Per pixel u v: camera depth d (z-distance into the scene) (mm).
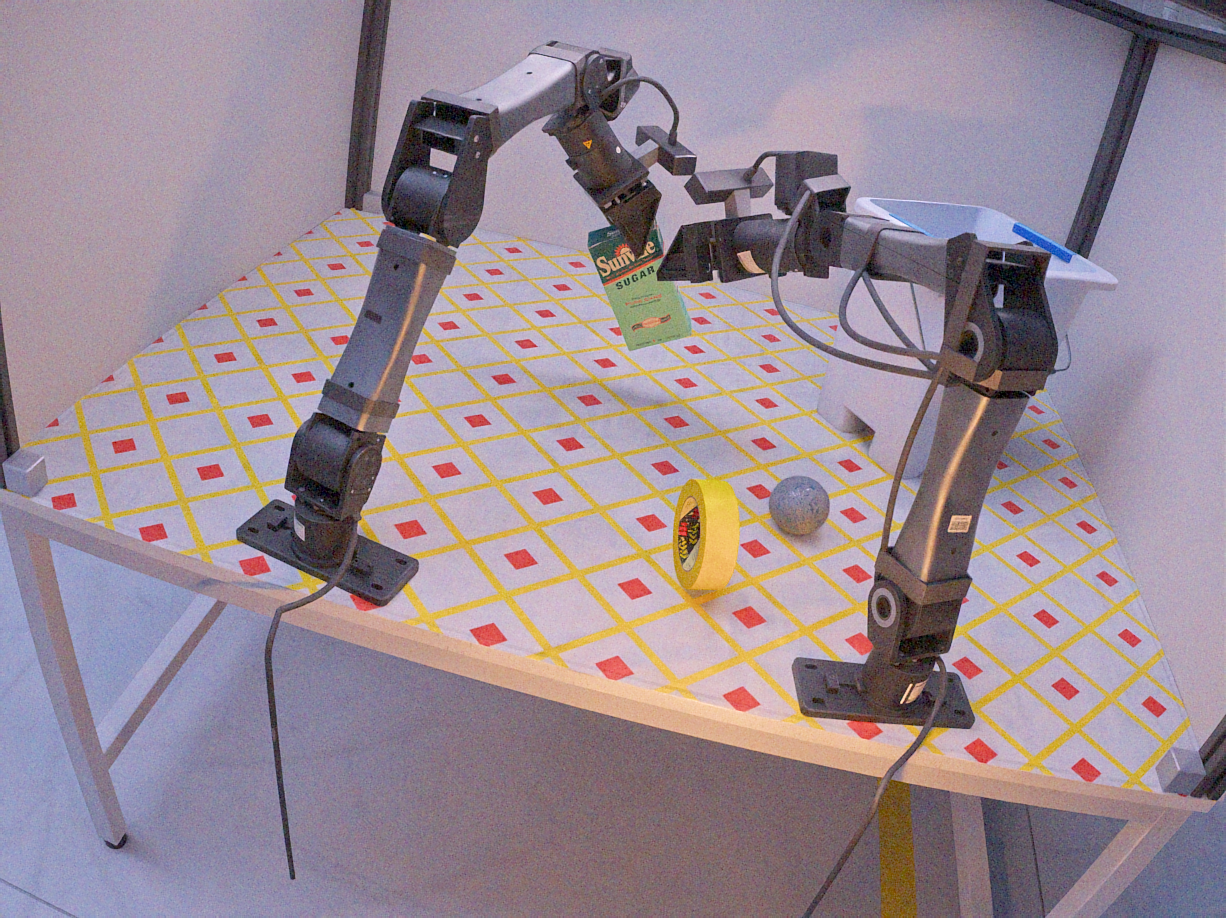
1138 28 1384
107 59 945
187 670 1679
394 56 1690
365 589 907
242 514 979
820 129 1634
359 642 934
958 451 779
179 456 1042
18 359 946
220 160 1293
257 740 1584
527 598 959
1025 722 921
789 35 1558
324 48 1513
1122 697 977
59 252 974
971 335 752
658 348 1517
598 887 1474
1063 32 1454
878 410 1309
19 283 913
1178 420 1166
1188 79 1265
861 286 1295
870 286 860
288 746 1590
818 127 1632
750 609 1008
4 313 899
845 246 910
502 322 1494
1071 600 1126
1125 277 1431
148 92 1054
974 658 999
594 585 996
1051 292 1194
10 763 1383
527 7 1607
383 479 1083
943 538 818
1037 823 1725
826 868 1576
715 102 1643
